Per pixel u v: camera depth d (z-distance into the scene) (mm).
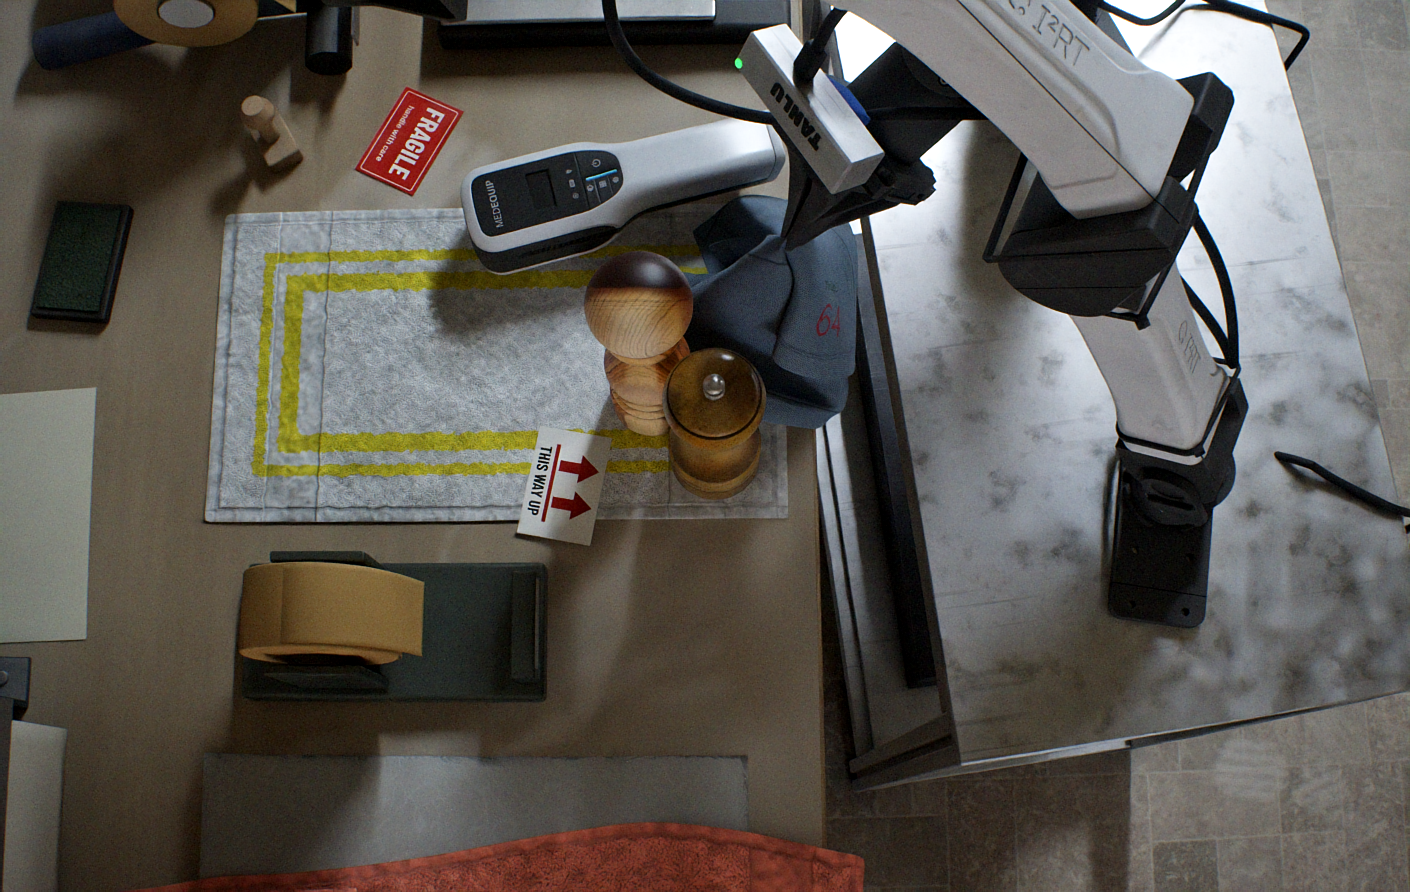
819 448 1763
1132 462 921
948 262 1079
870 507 1733
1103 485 1036
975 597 1015
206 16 952
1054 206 692
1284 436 1046
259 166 1028
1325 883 1763
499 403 981
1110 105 609
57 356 991
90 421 978
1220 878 1766
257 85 1045
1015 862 1773
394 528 961
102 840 906
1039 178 712
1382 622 1011
